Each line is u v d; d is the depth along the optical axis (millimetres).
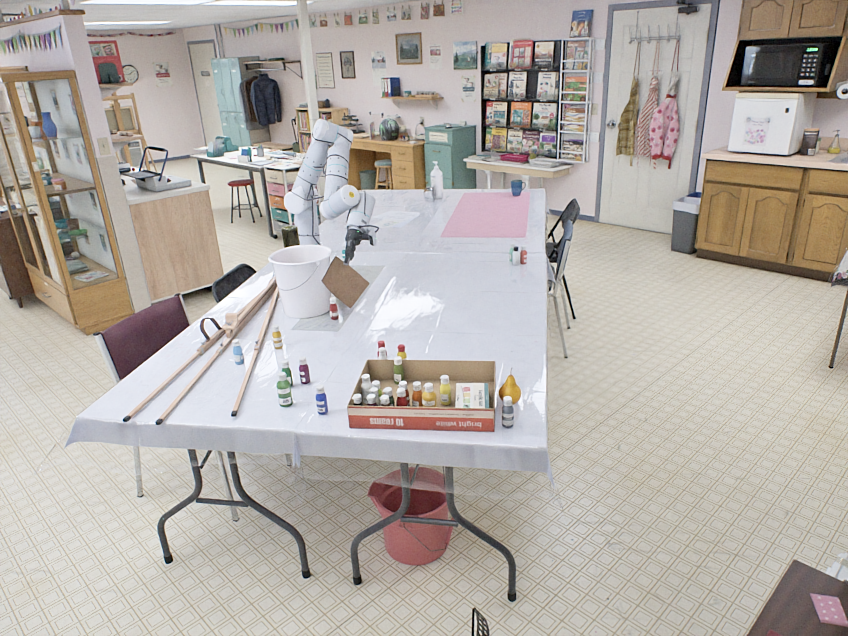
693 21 5470
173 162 12047
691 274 5185
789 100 4694
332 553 2484
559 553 2431
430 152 7594
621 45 5981
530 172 6780
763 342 3997
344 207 2873
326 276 2748
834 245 4708
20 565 2499
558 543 2479
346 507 2730
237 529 2634
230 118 10772
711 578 2286
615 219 6598
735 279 5036
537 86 6760
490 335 2531
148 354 2733
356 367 2327
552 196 7078
